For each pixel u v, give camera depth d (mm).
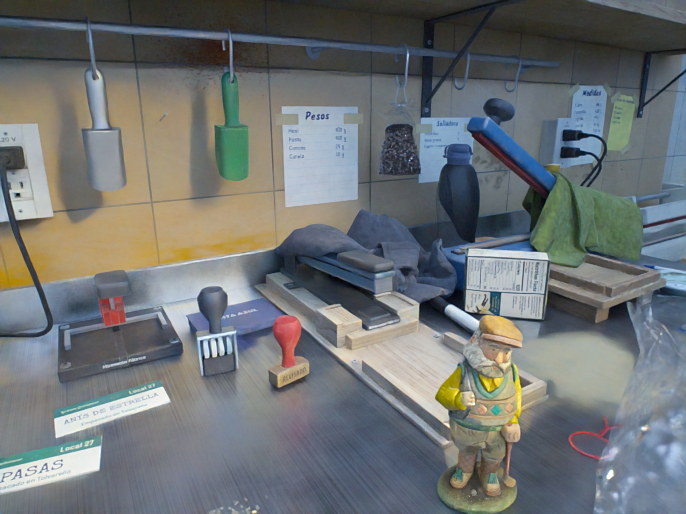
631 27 912
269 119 755
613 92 1219
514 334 290
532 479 349
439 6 750
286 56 744
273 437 401
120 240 682
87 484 348
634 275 682
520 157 720
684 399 445
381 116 863
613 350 543
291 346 469
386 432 406
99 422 418
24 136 556
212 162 724
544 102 1087
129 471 361
